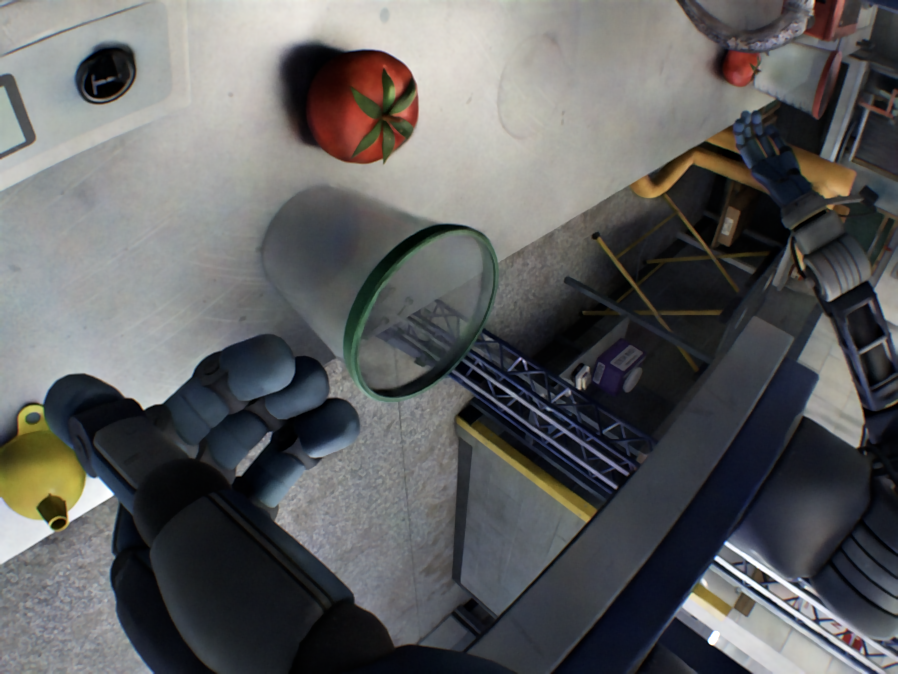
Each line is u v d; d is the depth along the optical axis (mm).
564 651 290
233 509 84
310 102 242
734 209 3318
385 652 73
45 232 199
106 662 1665
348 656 69
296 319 331
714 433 387
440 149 345
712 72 603
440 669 69
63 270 213
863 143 2732
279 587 73
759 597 690
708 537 348
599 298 2599
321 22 242
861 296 586
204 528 79
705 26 264
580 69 407
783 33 234
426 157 340
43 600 1334
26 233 193
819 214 599
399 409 2227
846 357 649
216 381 127
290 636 69
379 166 317
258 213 275
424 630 4339
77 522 1321
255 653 67
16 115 143
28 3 118
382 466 2359
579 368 2307
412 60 292
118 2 138
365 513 2471
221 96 227
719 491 373
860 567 356
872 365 608
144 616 80
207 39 209
